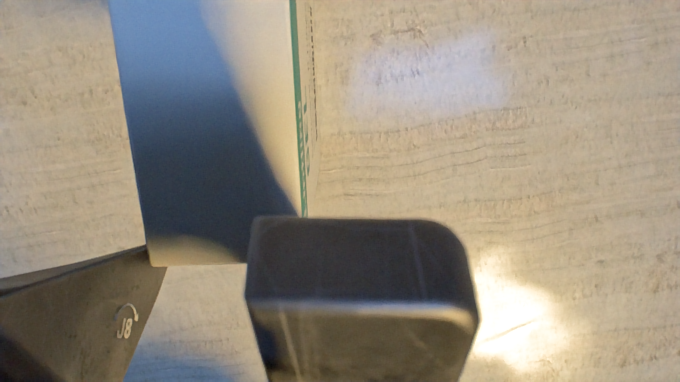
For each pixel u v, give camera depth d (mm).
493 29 249
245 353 307
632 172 272
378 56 254
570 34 250
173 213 141
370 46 252
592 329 302
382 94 259
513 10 247
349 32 250
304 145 154
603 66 255
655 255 287
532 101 260
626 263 289
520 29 249
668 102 260
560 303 297
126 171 272
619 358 309
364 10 247
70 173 272
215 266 289
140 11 124
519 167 271
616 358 309
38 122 264
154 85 130
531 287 293
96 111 262
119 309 131
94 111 262
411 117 263
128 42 127
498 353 307
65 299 107
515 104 261
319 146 258
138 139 134
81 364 114
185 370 311
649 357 309
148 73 129
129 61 128
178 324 301
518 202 277
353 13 247
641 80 257
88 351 116
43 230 282
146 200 140
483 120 263
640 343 305
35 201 277
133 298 138
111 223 281
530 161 270
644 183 274
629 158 270
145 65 128
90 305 117
